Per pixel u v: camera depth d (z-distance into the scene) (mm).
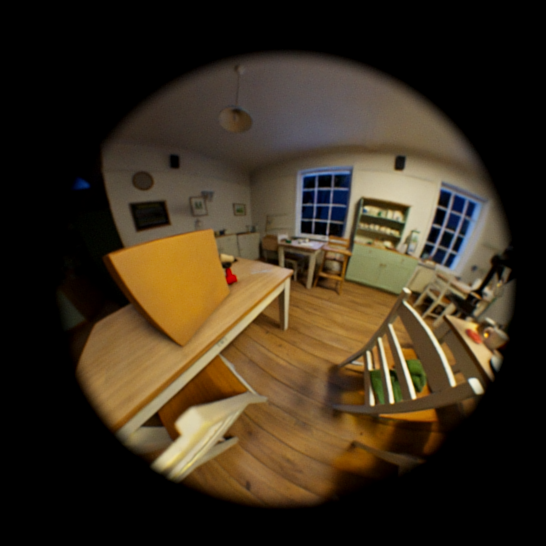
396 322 1016
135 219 722
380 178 1075
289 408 451
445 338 221
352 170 1300
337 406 395
